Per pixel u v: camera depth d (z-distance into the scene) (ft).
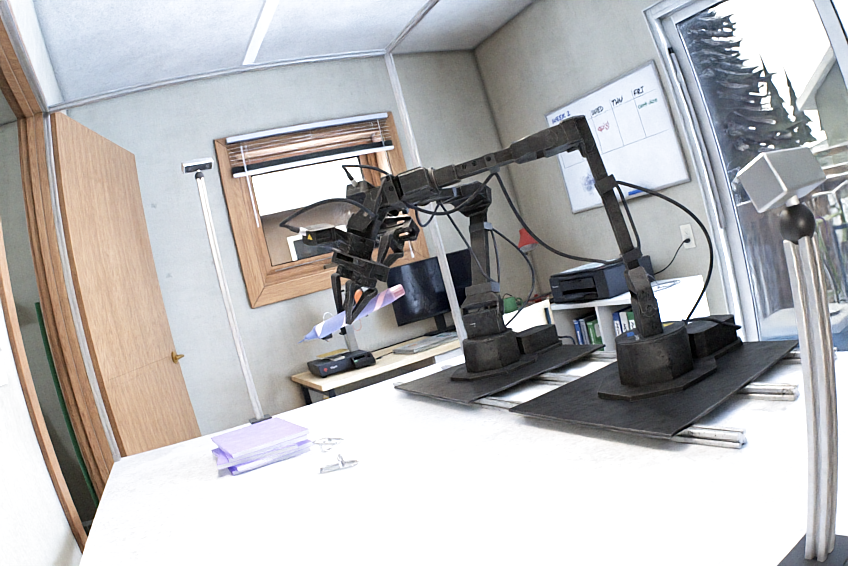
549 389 3.782
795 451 1.716
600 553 1.595
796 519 1.311
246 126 10.081
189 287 9.412
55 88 7.317
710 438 2.088
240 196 9.875
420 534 2.106
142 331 7.589
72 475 8.126
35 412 3.040
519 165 11.946
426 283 10.758
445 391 4.183
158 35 7.581
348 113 10.935
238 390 9.582
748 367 2.598
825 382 1.010
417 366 9.597
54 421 8.122
